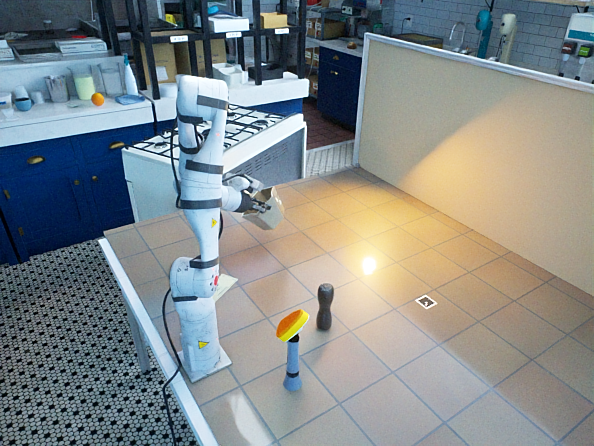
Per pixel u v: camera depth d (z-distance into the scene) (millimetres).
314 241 1780
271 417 1111
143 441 1919
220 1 7704
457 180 1887
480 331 1386
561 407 1163
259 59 3248
